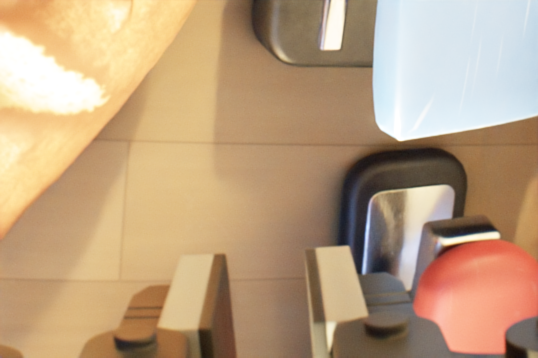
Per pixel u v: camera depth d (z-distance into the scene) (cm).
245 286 27.0
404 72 18.6
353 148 27.2
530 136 29.5
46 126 19.3
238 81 25.4
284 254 27.2
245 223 26.5
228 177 26.0
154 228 25.5
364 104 27.0
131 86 21.1
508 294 23.2
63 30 19.0
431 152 27.5
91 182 24.5
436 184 27.6
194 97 25.0
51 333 25.1
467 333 22.9
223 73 25.2
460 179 27.9
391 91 18.8
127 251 25.3
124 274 25.5
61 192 24.2
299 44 24.0
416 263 24.9
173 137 25.1
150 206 25.3
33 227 24.1
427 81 19.0
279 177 26.5
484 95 20.1
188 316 11.5
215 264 13.7
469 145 28.7
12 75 18.6
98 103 20.2
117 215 25.0
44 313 24.8
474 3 19.2
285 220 27.0
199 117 25.2
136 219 25.2
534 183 30.0
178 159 25.3
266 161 26.3
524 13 20.2
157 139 24.9
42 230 24.3
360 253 27.2
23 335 24.7
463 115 19.9
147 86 24.5
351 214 26.8
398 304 12.9
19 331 24.7
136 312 12.7
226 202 26.1
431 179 27.5
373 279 14.0
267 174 26.4
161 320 11.3
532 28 20.5
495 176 29.3
